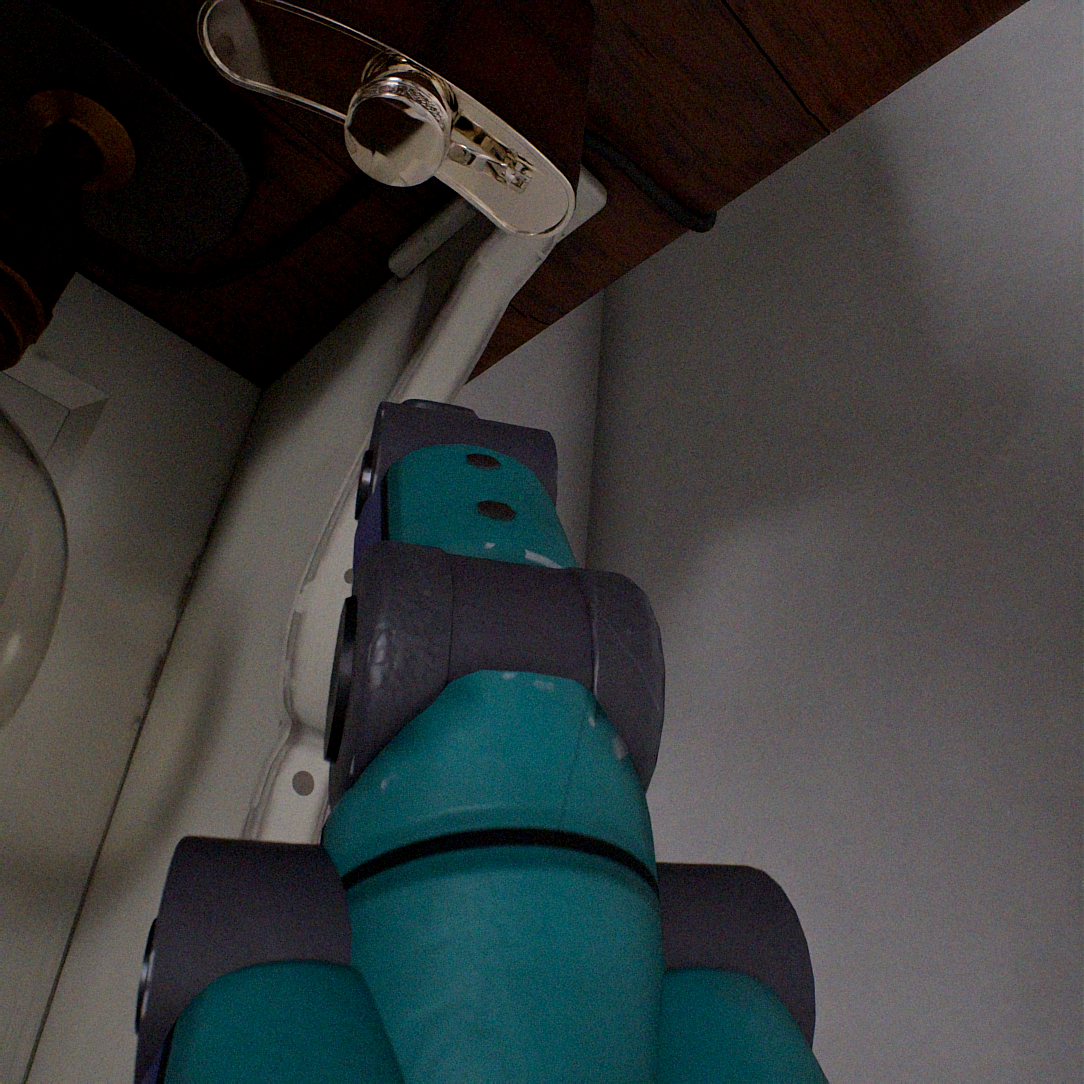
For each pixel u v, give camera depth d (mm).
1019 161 502
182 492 366
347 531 287
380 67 186
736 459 561
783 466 528
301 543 290
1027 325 447
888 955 353
